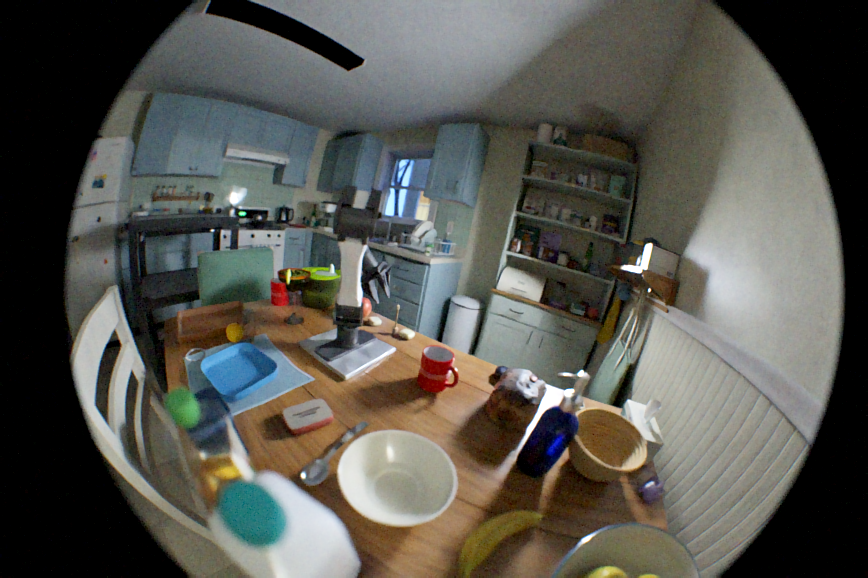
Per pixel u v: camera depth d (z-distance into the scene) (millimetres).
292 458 262
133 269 340
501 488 308
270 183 2093
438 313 2103
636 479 297
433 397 531
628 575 89
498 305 1794
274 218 2304
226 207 1520
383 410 448
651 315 758
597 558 135
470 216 2151
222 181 1527
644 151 1097
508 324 1778
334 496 229
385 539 187
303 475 238
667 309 604
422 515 221
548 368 1682
